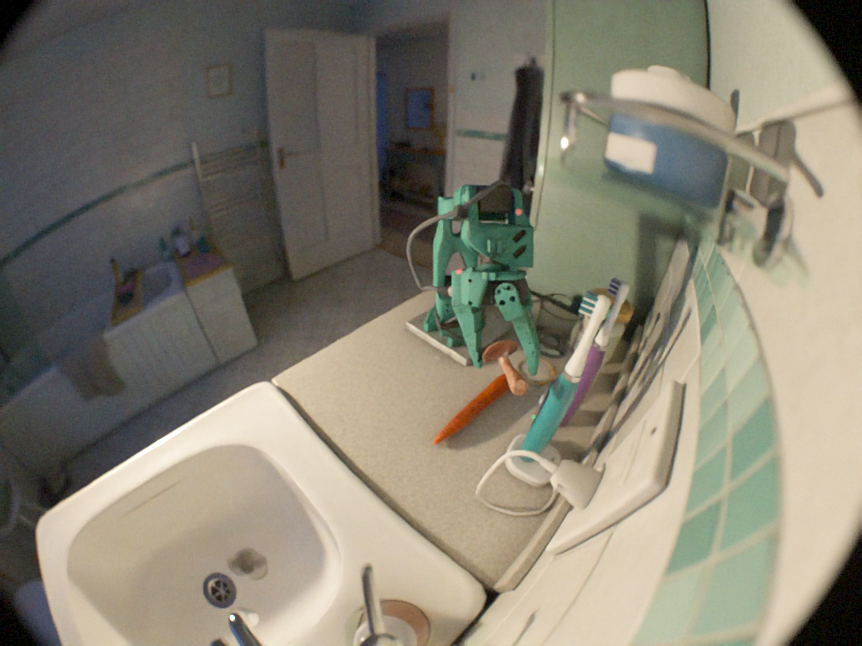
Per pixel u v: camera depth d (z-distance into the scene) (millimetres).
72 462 851
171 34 858
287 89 1569
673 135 69
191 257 1530
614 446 257
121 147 1057
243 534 366
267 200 2006
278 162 1814
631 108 64
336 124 1986
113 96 829
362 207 2550
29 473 575
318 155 2010
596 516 134
